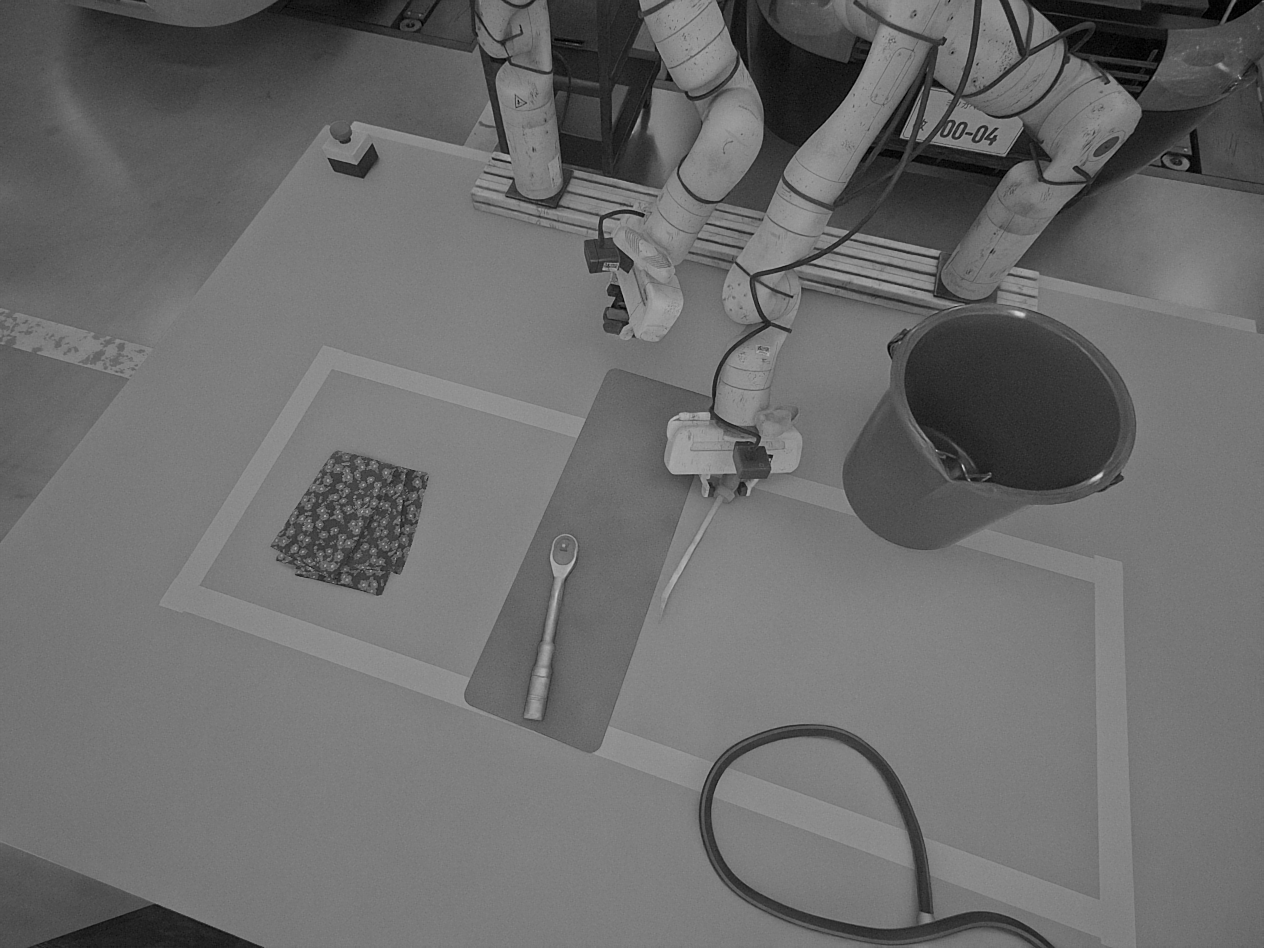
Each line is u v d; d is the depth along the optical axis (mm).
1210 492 940
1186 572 888
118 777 779
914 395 910
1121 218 2331
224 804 766
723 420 805
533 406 1004
